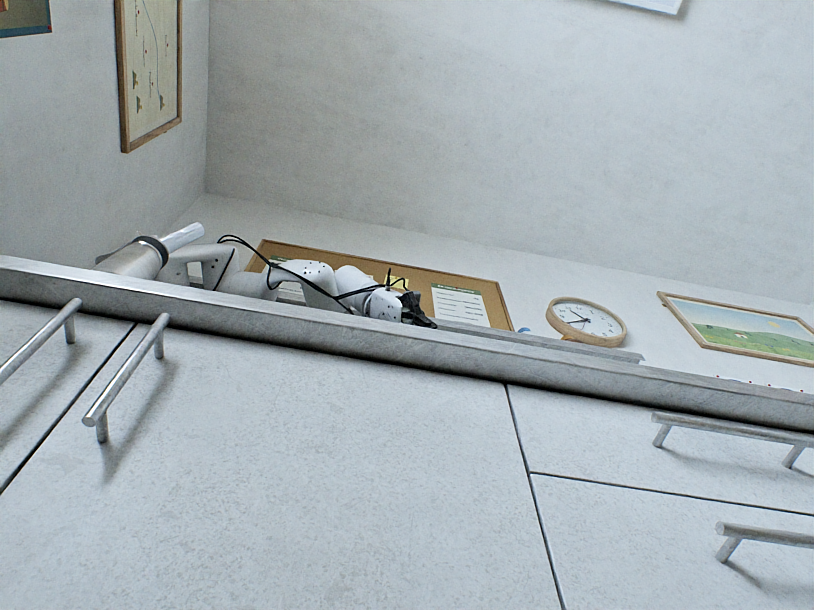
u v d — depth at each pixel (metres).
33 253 1.291
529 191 2.539
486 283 2.262
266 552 0.423
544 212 2.588
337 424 0.560
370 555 0.438
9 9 1.062
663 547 0.503
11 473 0.441
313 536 0.443
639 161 2.465
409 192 2.550
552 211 2.585
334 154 2.469
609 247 2.669
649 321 2.278
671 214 2.583
